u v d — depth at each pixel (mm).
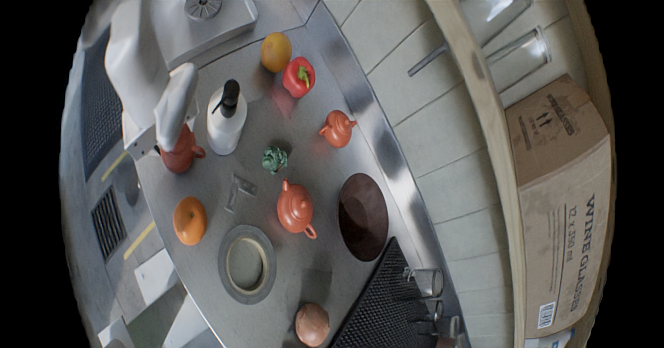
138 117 151
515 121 277
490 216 477
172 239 291
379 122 597
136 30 85
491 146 196
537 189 165
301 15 599
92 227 466
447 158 514
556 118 172
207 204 351
